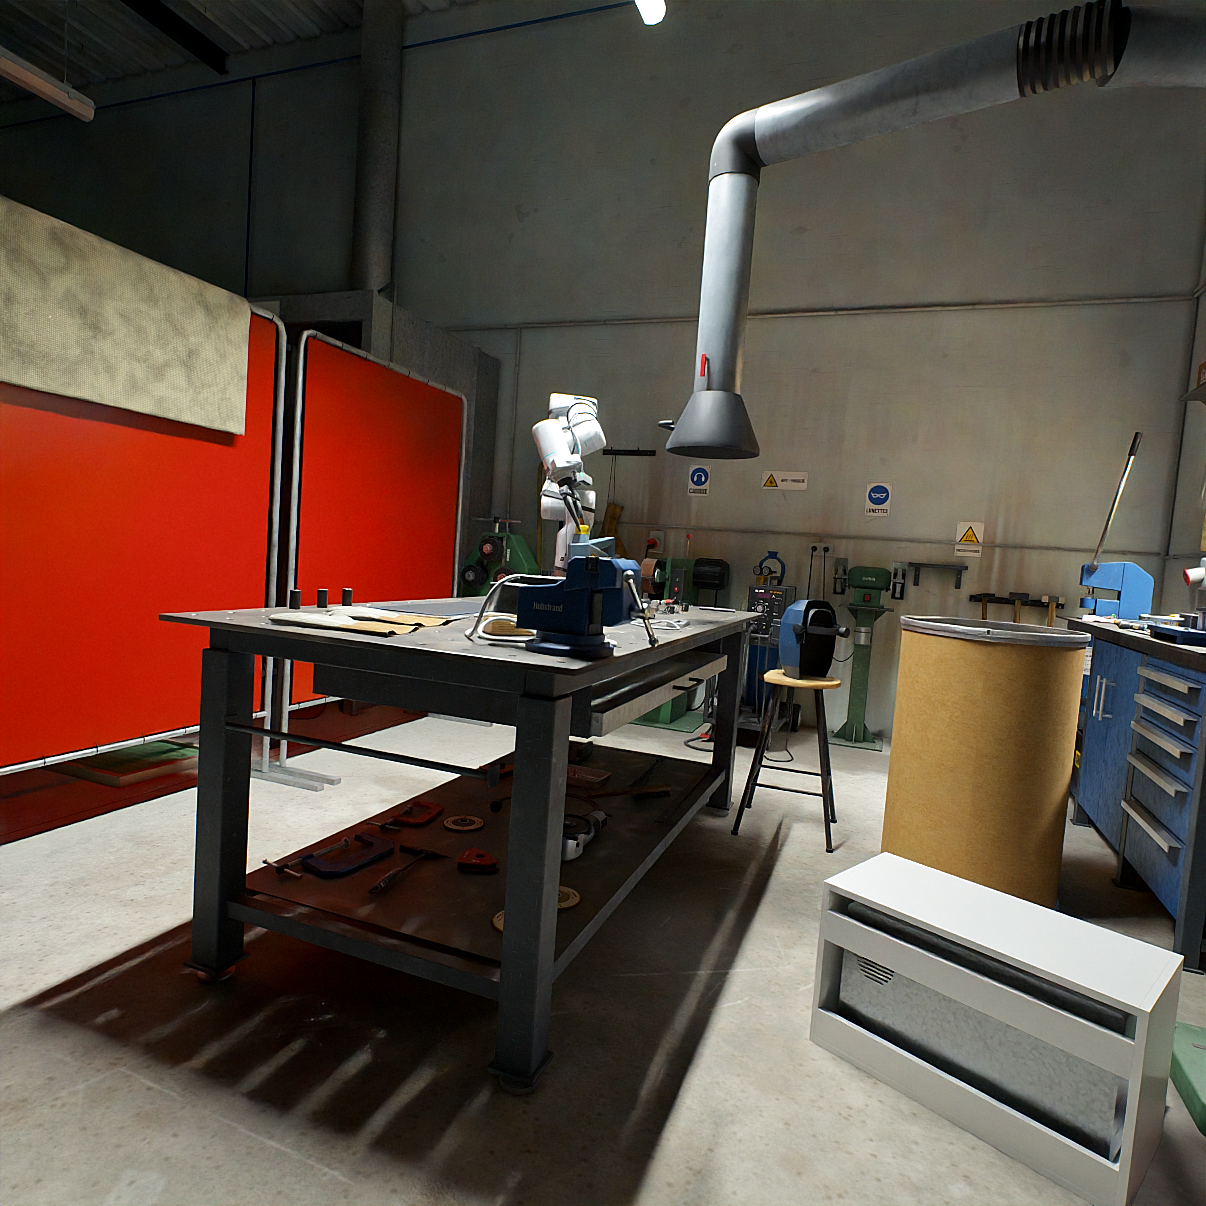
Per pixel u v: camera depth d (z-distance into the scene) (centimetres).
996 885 235.9
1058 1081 137.8
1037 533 453.2
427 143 591.5
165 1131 131.5
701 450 257.9
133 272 243.9
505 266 571.5
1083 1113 134.9
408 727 425.9
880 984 162.4
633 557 543.9
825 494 495.5
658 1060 159.4
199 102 672.0
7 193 766.1
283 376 309.5
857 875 171.9
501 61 566.4
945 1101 148.2
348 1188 122.7
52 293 221.9
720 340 235.1
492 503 582.9
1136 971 137.6
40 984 170.0
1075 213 440.3
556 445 250.9
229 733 166.2
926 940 155.3
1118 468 437.4
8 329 212.0
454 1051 157.6
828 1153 137.4
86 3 605.1
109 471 246.8
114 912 203.3
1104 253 435.9
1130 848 263.3
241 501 297.1
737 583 518.2
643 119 529.4
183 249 685.2
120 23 626.5
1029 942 145.7
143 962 181.3
